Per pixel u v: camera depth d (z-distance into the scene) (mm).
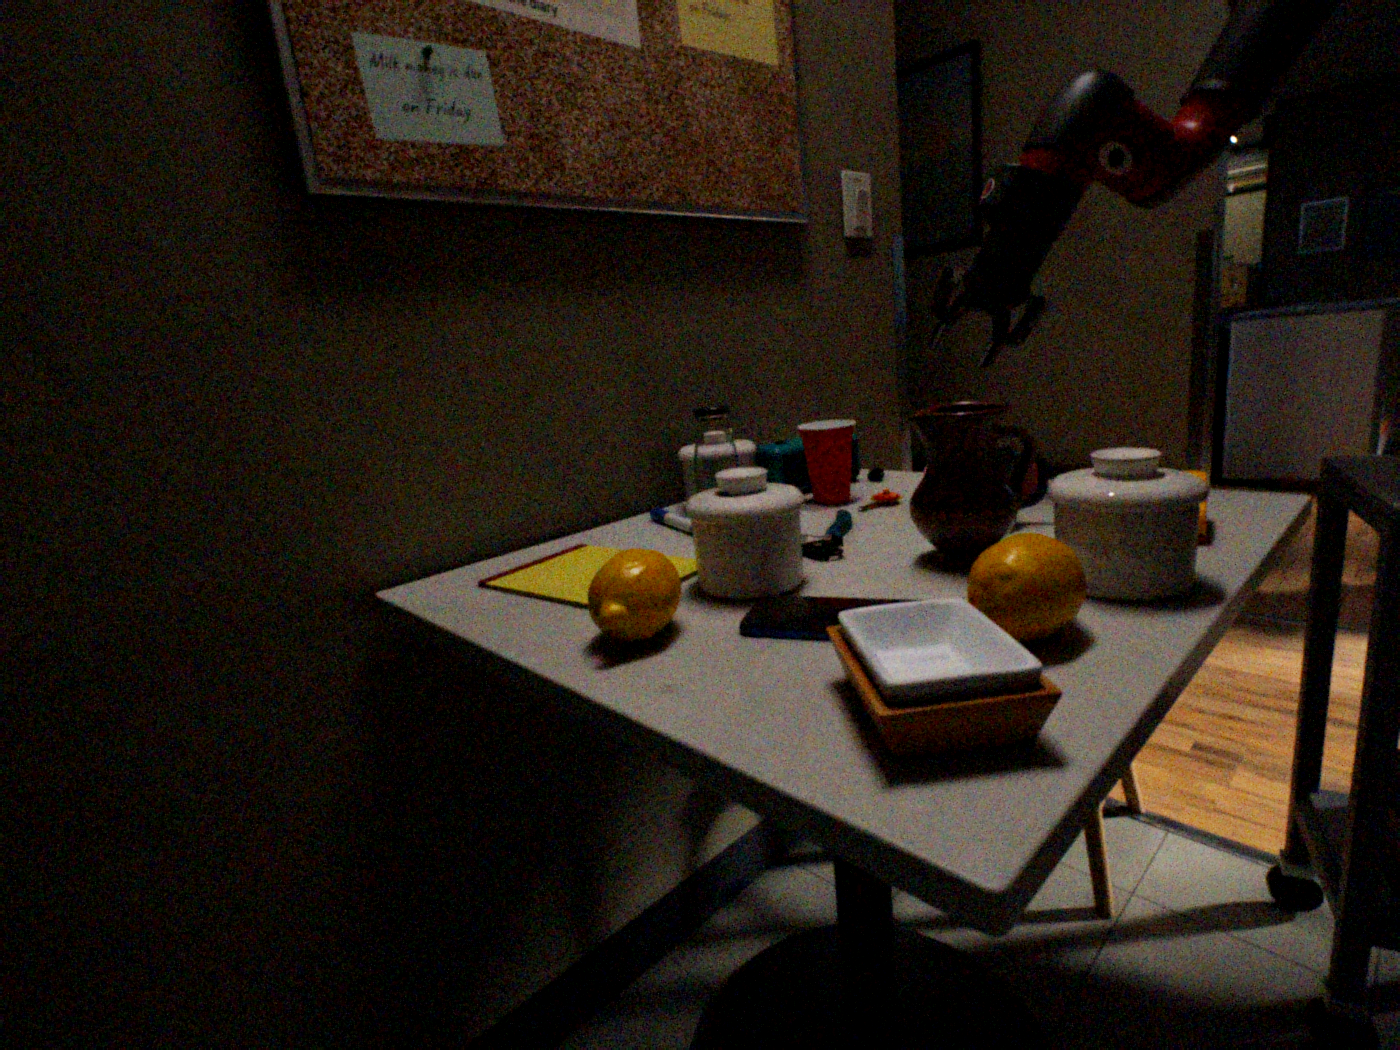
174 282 665
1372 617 810
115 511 653
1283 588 2389
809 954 1153
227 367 700
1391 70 6242
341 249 759
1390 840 910
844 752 405
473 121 819
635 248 1019
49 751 639
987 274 888
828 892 1293
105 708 663
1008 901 300
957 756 391
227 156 683
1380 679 805
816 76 1246
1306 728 1076
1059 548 500
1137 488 549
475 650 631
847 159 1327
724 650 557
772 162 1162
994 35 2352
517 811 979
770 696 478
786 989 1093
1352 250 6757
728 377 1172
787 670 513
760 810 394
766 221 1183
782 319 1249
